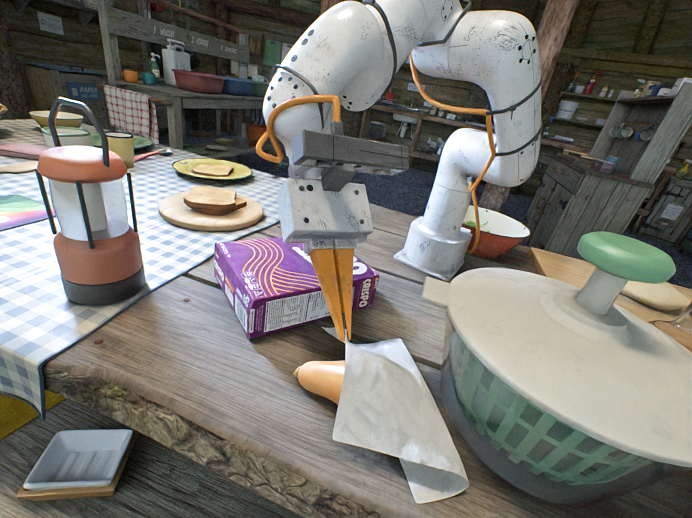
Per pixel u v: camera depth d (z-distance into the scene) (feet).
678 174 13.632
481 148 1.843
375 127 17.241
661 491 1.115
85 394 1.161
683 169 13.520
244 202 2.526
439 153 17.044
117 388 1.133
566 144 14.855
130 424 1.125
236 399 1.142
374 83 1.299
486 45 1.287
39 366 1.119
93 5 10.850
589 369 0.851
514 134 1.523
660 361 0.929
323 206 1.247
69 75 9.912
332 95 1.079
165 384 1.145
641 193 7.164
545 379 0.833
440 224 2.158
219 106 8.843
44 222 1.944
